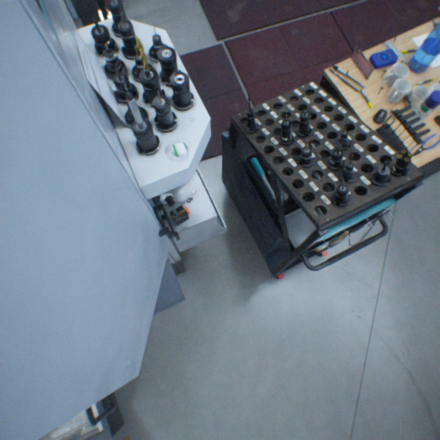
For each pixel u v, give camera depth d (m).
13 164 0.371
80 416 1.962
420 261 2.489
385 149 1.353
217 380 2.246
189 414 2.186
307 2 3.196
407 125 1.578
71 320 0.558
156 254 1.171
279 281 2.441
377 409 2.200
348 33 3.088
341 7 3.206
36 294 0.445
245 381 2.245
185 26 3.129
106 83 0.950
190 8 3.194
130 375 0.991
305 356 2.292
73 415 0.609
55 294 0.496
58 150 0.461
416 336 2.334
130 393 2.220
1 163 0.352
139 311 1.016
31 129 0.396
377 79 1.886
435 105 1.601
